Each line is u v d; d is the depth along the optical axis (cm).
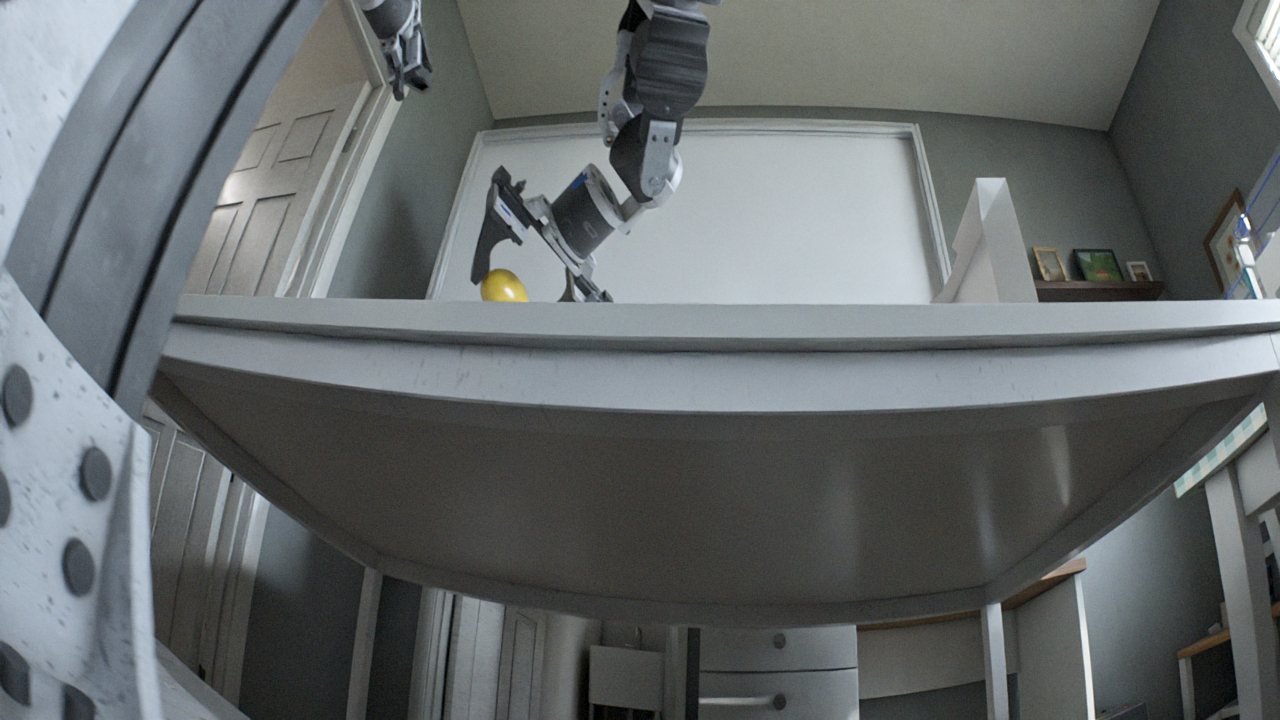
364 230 164.8
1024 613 144.3
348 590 143.5
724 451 47.0
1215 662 129.3
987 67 242.1
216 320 36.5
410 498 66.4
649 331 35.1
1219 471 66.2
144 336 8.6
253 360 35.3
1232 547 60.0
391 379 34.7
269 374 34.8
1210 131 172.3
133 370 8.1
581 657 344.7
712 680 114.7
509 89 259.3
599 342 35.3
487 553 84.9
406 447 52.1
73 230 6.2
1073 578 119.2
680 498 56.3
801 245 147.8
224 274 135.1
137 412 8.2
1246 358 32.7
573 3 227.9
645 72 43.0
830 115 262.5
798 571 80.4
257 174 157.3
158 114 8.9
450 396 34.1
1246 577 55.2
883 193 155.8
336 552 140.0
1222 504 64.3
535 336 35.2
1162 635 140.2
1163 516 161.1
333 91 175.0
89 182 6.8
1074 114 254.8
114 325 7.9
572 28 236.9
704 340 34.8
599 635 394.2
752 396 33.9
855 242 147.9
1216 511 65.7
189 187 10.8
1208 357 33.2
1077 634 113.1
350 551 94.3
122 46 7.1
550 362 35.3
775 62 249.5
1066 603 120.9
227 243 141.8
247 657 91.7
